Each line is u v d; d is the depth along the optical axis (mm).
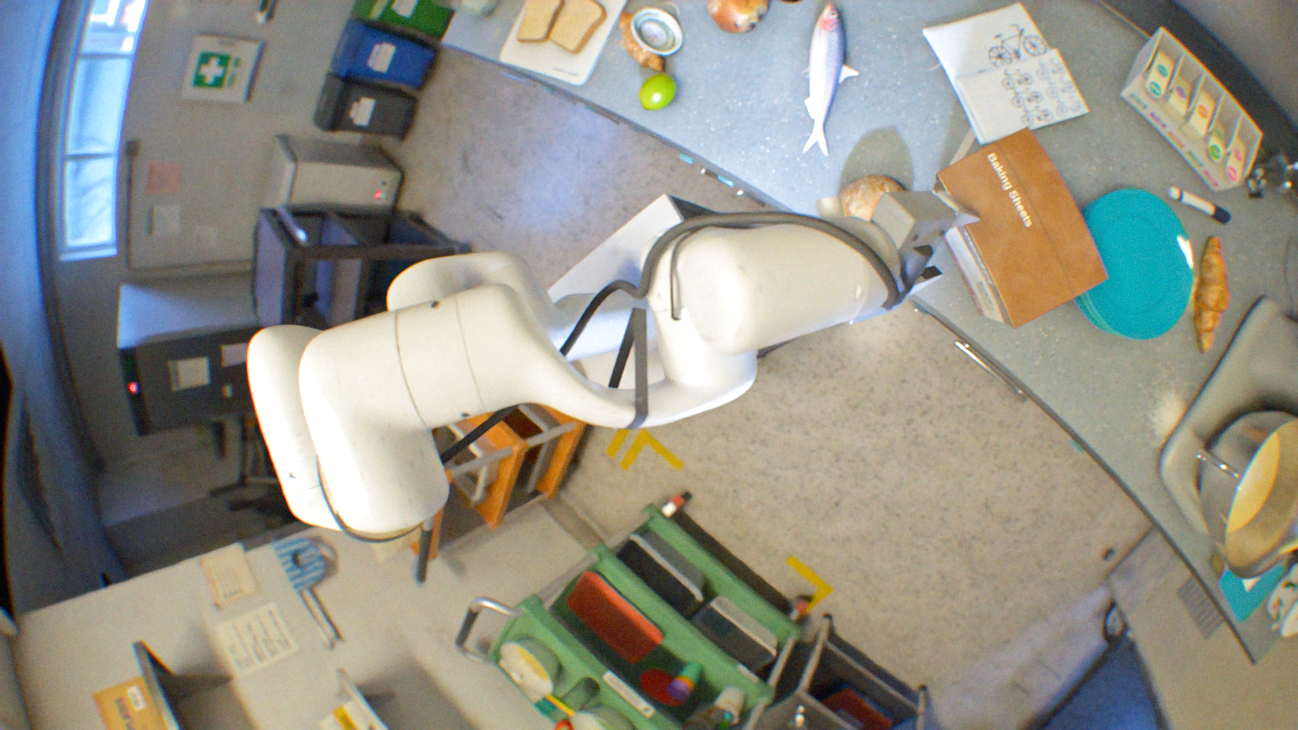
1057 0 367
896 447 1440
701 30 652
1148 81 280
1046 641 1172
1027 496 1217
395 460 246
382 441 241
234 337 1993
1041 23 394
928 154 529
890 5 502
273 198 2016
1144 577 843
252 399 2316
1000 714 1261
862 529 1530
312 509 269
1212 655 382
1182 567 692
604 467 2068
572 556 1946
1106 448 448
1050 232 324
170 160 1466
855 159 581
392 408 242
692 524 1883
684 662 1335
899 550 1467
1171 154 331
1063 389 479
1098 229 384
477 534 1614
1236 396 293
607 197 1854
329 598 1163
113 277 1404
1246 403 281
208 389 1954
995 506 1279
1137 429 418
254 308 1793
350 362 231
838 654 1463
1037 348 494
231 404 2168
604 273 817
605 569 1428
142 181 1347
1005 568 1266
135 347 1361
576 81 772
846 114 574
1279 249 228
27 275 638
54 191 748
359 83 2124
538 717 1231
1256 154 225
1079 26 361
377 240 2706
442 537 1662
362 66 1975
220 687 655
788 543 1682
